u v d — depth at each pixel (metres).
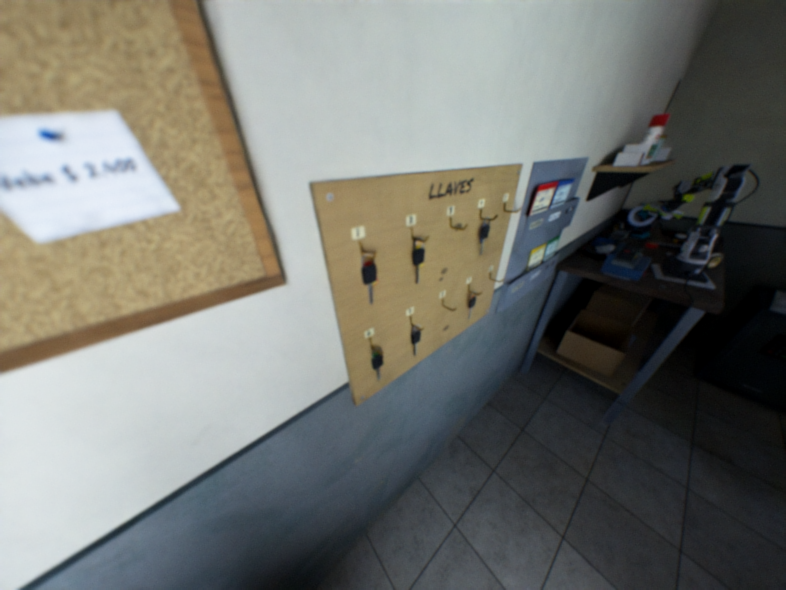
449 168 0.481
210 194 0.250
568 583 0.903
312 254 0.363
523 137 0.610
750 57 1.341
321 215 0.329
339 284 0.395
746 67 1.360
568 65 0.613
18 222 0.183
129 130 0.200
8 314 0.197
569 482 1.177
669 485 1.155
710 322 1.811
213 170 0.244
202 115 0.224
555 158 0.779
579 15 0.560
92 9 0.169
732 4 1.328
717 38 1.396
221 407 0.366
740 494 1.118
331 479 0.662
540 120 0.630
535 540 1.005
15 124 0.167
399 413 0.776
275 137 0.276
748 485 1.147
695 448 1.293
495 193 0.594
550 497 1.128
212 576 0.503
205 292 0.280
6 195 0.175
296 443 0.509
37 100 0.169
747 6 1.299
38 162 0.178
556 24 0.519
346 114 0.316
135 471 0.322
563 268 1.288
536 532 1.026
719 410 1.475
